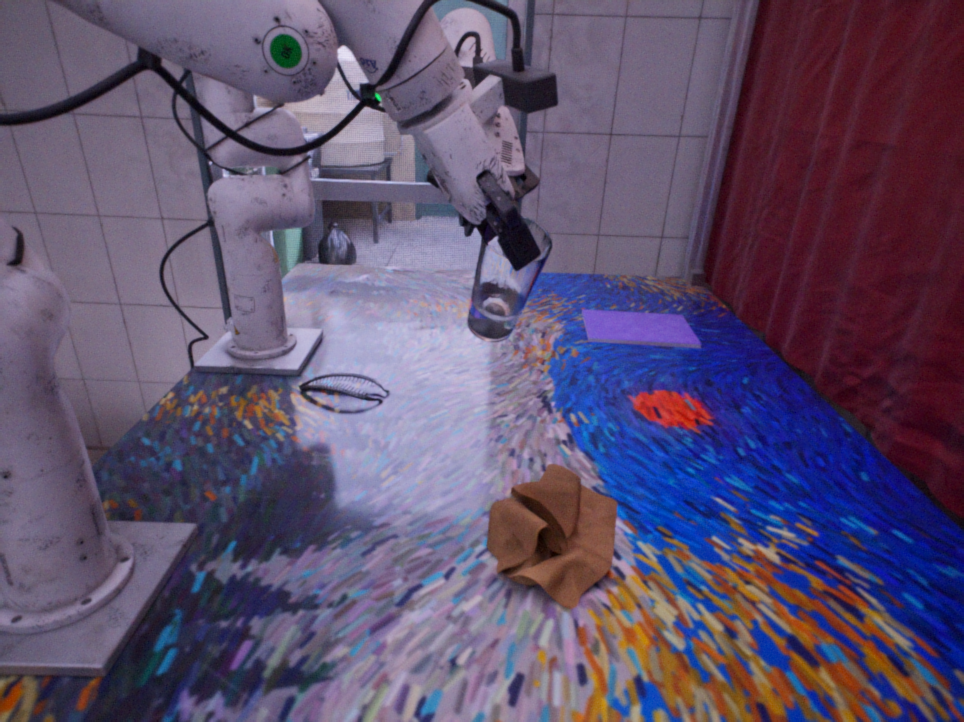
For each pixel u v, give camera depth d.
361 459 0.848
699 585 0.655
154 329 2.095
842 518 0.765
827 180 1.093
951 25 0.821
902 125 0.901
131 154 1.845
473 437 0.908
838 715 0.528
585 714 0.519
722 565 0.683
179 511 0.739
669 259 1.928
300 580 0.645
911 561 0.701
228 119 0.967
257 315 1.078
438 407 0.987
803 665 0.571
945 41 0.830
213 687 0.533
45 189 1.901
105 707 0.515
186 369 2.159
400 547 0.693
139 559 0.647
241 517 0.732
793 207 1.217
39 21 1.702
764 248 1.303
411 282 1.576
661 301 1.496
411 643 0.578
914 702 0.542
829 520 0.760
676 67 1.694
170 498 0.761
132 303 2.056
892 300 0.921
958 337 0.783
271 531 0.711
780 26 1.281
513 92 0.514
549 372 1.116
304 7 0.403
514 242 0.571
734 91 1.448
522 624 0.601
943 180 0.830
